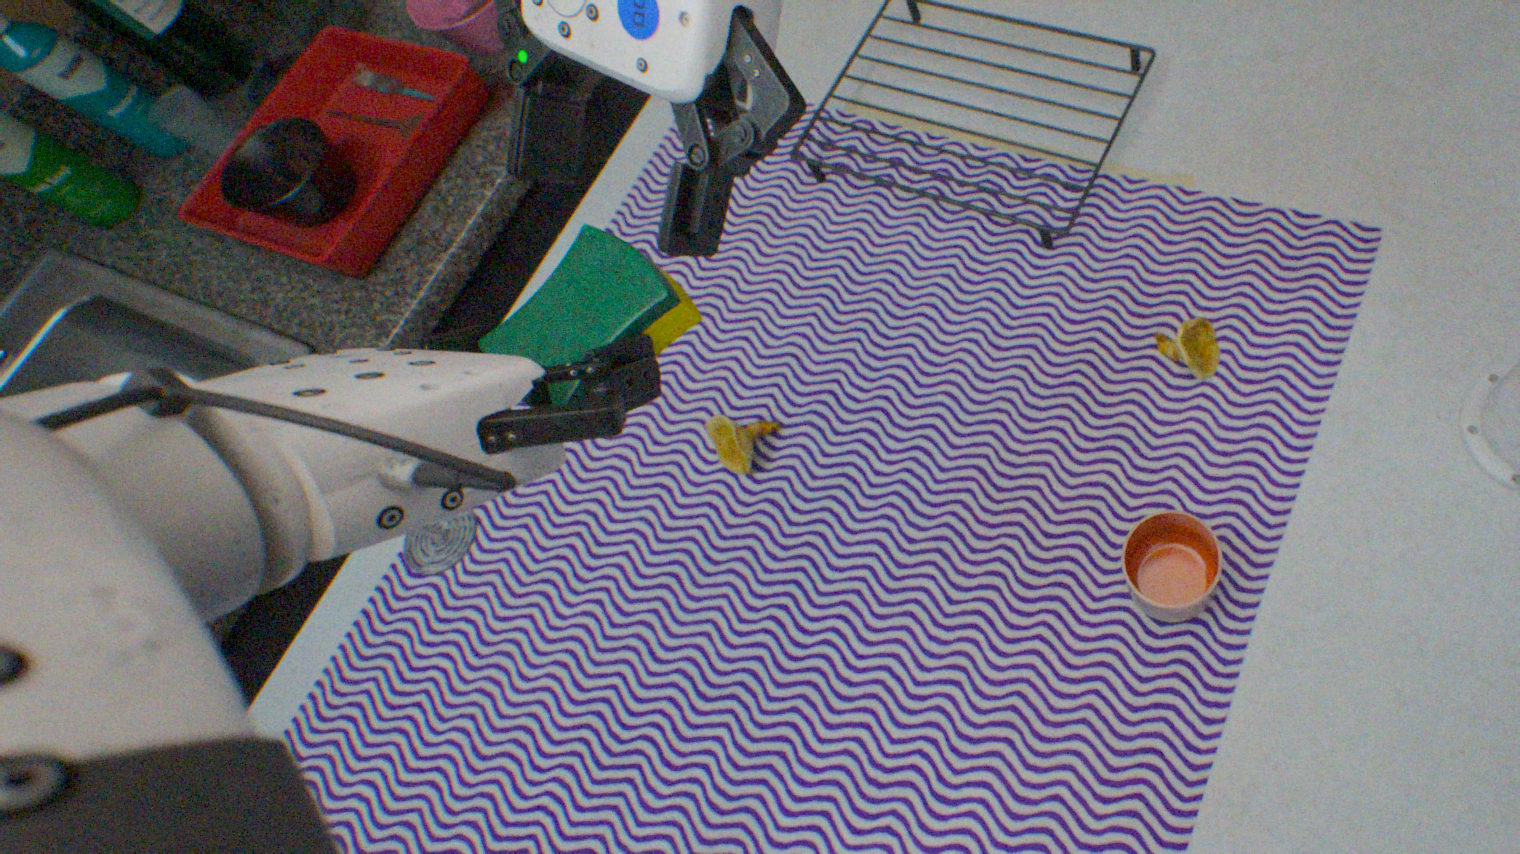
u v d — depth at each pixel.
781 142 0.937
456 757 0.740
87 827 0.087
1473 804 0.611
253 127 0.956
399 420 0.264
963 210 0.866
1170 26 0.913
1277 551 0.695
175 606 0.113
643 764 0.713
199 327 0.920
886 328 0.830
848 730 0.697
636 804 0.702
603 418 0.307
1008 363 0.795
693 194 0.346
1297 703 0.653
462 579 0.802
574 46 0.334
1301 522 0.702
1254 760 0.643
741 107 0.366
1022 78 0.918
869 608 0.731
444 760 0.741
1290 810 0.627
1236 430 0.738
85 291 0.968
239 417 0.234
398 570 0.816
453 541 0.816
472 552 0.811
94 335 0.995
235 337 0.907
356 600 0.813
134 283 0.958
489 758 0.735
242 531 0.229
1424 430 0.713
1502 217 0.772
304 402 0.254
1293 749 0.642
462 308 0.969
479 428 0.292
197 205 0.929
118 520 0.122
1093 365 0.781
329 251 0.864
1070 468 0.748
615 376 0.351
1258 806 0.632
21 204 0.990
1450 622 0.657
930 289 0.838
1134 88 0.890
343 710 0.773
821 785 0.684
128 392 0.207
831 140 0.927
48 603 0.102
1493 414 0.670
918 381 0.803
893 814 0.668
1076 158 0.835
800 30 0.996
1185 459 0.735
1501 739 0.623
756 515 0.779
